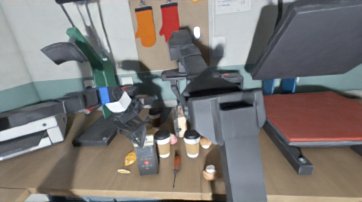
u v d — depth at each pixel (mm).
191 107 203
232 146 184
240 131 184
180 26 967
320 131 504
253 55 991
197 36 973
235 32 958
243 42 972
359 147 576
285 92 922
